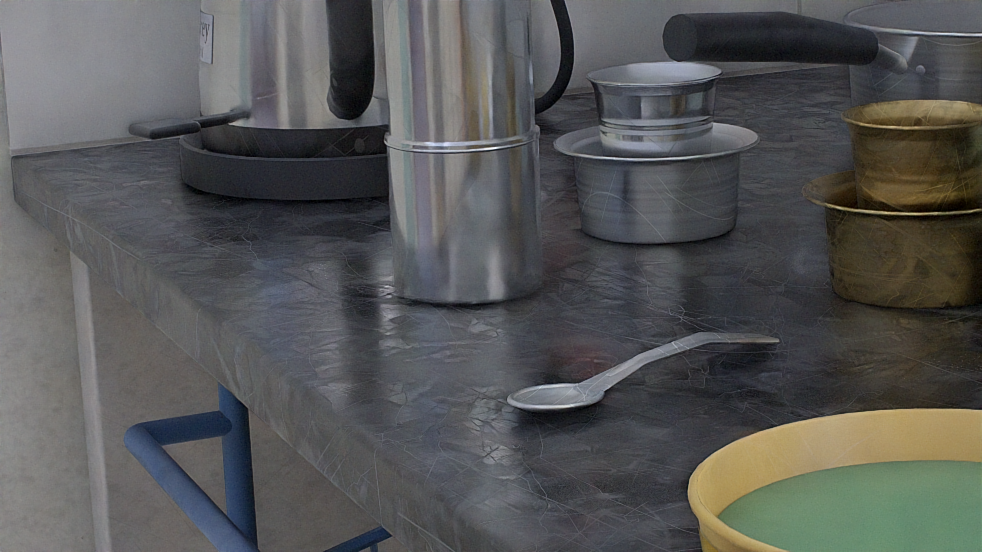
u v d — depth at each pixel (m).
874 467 0.669
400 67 0.948
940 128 0.910
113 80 1.354
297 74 1.173
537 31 1.451
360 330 0.930
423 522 0.745
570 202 1.151
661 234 1.051
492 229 0.954
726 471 0.646
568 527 0.698
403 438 0.790
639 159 1.033
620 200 1.052
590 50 1.467
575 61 1.465
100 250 1.147
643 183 1.045
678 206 1.048
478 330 0.922
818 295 0.954
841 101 1.402
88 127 1.354
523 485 0.737
